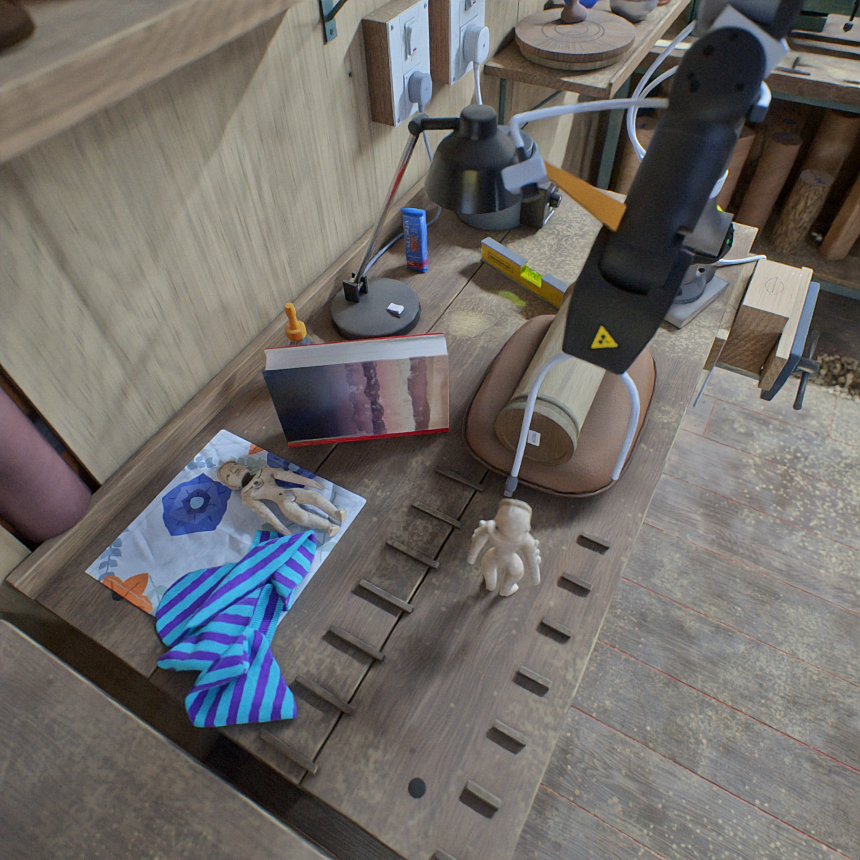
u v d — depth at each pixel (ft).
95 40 1.291
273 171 2.693
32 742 1.952
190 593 2.306
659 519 5.316
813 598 4.838
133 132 2.043
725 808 3.985
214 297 2.662
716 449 5.758
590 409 2.575
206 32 1.370
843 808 3.966
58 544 2.324
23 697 2.038
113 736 1.955
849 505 5.345
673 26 5.946
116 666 3.012
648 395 2.669
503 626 2.204
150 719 3.455
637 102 1.755
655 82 2.628
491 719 2.013
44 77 1.112
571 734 4.284
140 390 2.488
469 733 1.989
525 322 3.198
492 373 2.710
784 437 5.821
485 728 1.997
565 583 2.298
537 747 1.958
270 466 2.671
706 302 3.186
